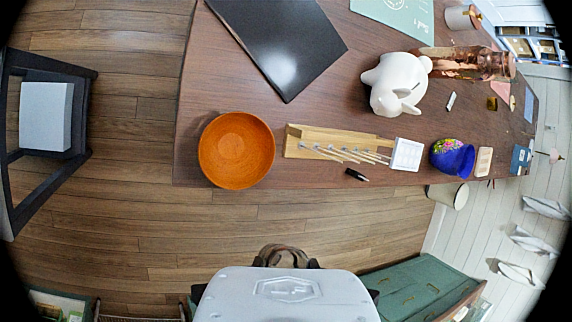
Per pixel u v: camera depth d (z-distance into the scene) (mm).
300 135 426
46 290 982
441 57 472
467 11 534
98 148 1099
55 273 1038
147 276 1315
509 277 1348
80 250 1113
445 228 2183
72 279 1097
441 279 1824
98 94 1051
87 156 998
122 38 1044
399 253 2233
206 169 395
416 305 1494
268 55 428
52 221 1017
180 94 394
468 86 720
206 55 397
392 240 2129
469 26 560
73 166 803
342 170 550
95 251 1157
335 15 474
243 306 113
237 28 398
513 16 1935
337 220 1794
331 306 115
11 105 807
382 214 1985
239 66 423
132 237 1246
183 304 1443
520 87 1021
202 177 434
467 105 732
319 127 495
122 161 1166
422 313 1394
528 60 2623
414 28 564
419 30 573
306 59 457
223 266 1508
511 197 1569
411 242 2282
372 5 501
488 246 1696
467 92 722
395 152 593
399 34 550
